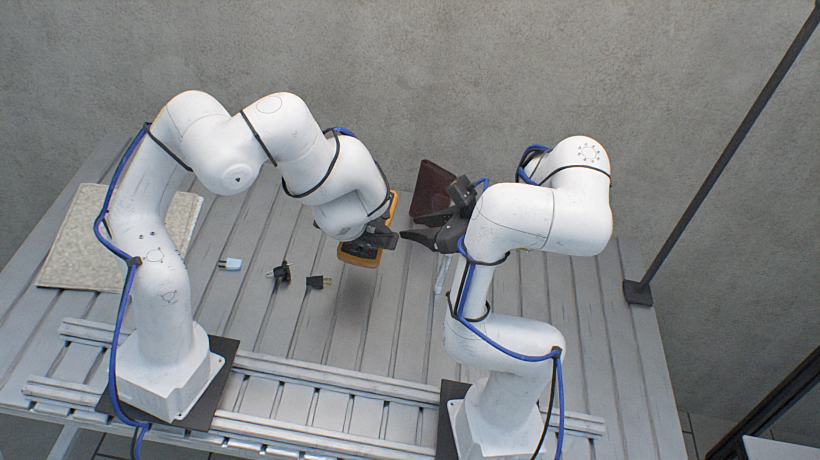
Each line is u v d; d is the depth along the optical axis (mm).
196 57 1491
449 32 1379
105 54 1512
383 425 1120
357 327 1244
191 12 1415
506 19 1345
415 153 1606
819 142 1455
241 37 1443
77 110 1634
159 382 967
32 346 1093
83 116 1645
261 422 1038
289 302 1257
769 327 1886
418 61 1434
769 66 1347
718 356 2001
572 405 1204
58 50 1519
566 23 1336
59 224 1292
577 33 1348
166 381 970
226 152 787
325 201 942
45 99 1622
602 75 1406
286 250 1353
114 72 1544
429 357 1224
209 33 1445
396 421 1116
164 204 941
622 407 1221
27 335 1106
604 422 1154
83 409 1027
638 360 1326
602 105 1456
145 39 1473
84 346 1111
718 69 1365
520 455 995
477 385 1065
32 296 1163
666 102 1432
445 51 1410
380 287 1326
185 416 1015
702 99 1417
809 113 1409
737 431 1945
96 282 1200
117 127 1657
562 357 904
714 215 1630
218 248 1322
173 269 871
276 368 1113
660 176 1569
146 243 882
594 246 805
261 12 1396
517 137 1540
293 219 1420
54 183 1819
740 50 1332
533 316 1344
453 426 1082
